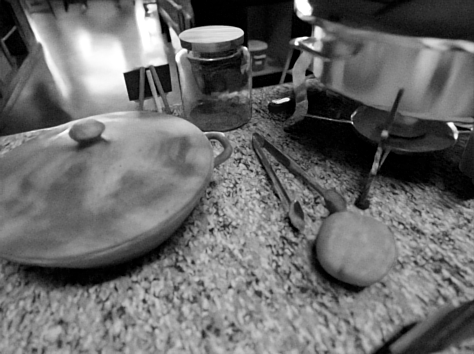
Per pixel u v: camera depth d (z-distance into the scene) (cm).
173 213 33.1
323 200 46.0
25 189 34.0
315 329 31.3
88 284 36.3
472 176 44.5
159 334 31.5
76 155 37.1
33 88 323.8
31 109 283.5
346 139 58.9
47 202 32.5
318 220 42.9
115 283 36.3
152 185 34.8
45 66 379.1
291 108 69.7
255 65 300.0
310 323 31.8
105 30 515.4
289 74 304.4
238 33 56.2
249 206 45.6
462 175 49.3
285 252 38.9
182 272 37.2
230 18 253.8
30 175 35.4
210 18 249.2
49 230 30.6
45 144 40.4
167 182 35.5
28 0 796.6
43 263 29.5
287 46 294.6
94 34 496.7
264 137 60.5
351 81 39.6
